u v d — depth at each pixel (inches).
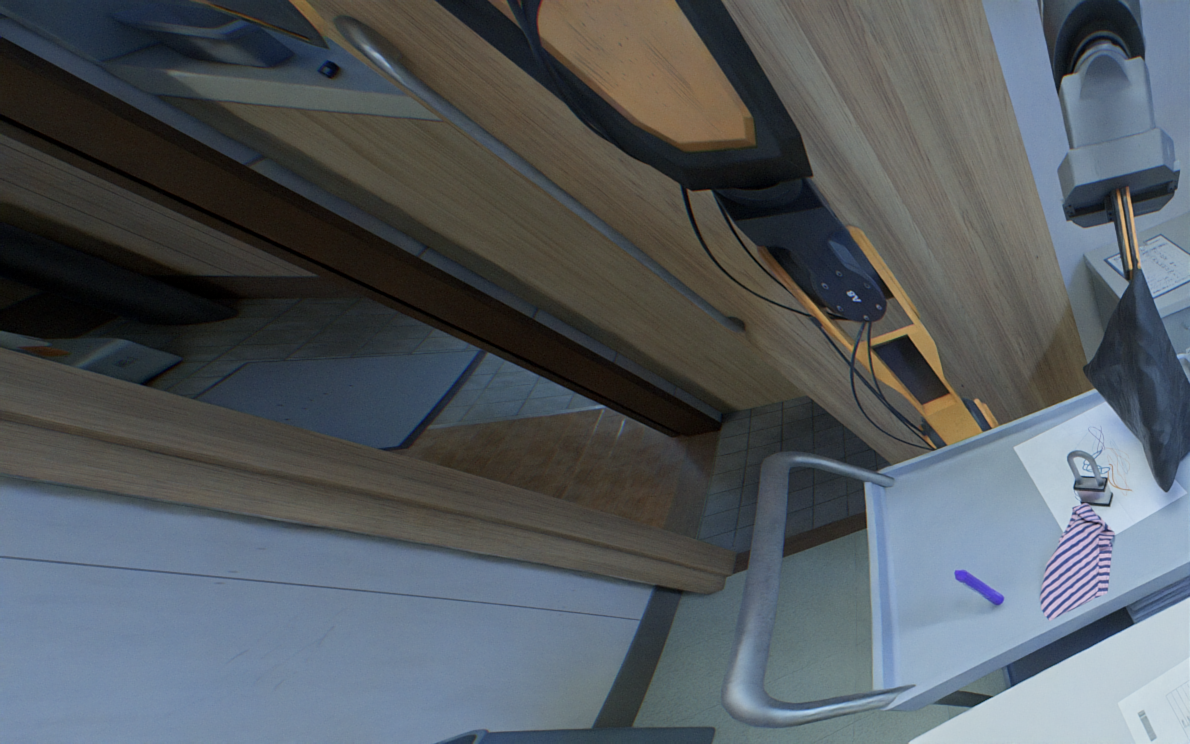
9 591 39.57
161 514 43.63
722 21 21.21
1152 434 18.42
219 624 42.37
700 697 54.13
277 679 42.44
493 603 50.78
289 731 41.76
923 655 18.75
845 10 31.94
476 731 40.03
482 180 63.63
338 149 61.44
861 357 30.85
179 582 42.46
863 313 30.27
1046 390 58.16
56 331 101.40
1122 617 32.97
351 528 45.44
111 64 57.87
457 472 49.54
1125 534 21.15
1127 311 16.34
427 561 49.60
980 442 26.00
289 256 62.49
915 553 22.15
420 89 29.86
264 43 61.95
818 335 42.77
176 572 42.64
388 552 48.52
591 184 33.82
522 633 50.99
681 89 21.07
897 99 34.59
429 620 47.80
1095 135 13.77
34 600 39.77
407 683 45.48
